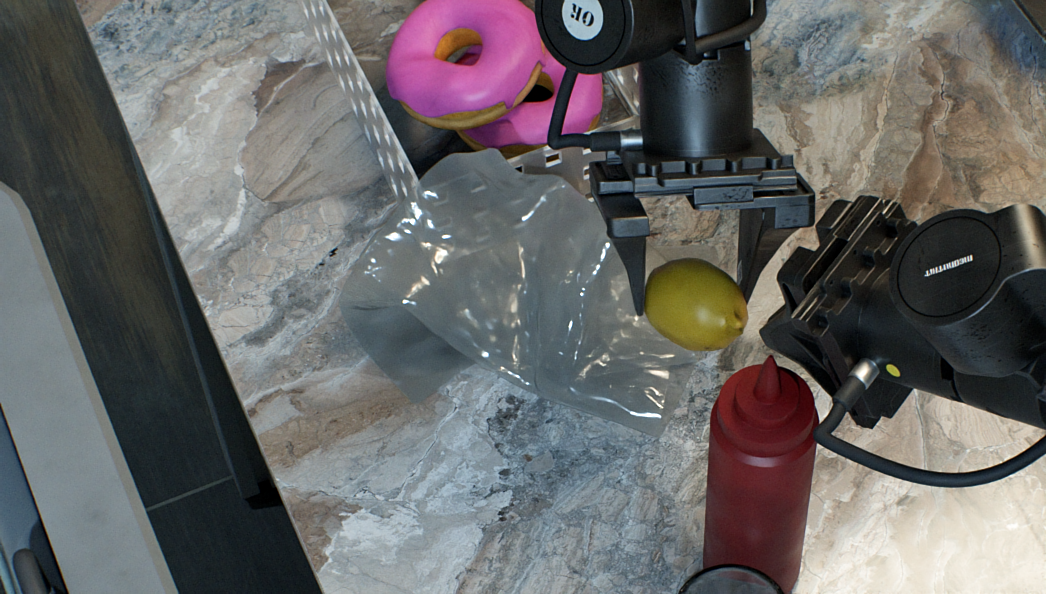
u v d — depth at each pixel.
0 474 1.087
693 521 1.203
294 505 1.210
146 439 2.068
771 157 1.033
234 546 2.002
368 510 1.208
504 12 1.304
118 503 1.043
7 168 2.262
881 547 1.193
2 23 2.382
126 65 1.399
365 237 1.317
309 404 1.248
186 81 1.390
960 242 0.887
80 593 1.015
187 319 1.754
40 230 2.214
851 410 1.033
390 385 1.256
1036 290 0.876
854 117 1.369
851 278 0.975
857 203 0.994
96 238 2.207
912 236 0.903
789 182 1.032
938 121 1.367
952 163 1.347
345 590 1.180
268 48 1.406
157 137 1.364
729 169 1.030
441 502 1.211
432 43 1.317
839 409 0.981
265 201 1.333
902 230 0.992
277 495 2.029
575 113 1.317
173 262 1.688
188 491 2.036
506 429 1.238
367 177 1.343
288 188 1.339
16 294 1.114
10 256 1.128
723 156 1.038
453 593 1.179
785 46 1.403
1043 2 1.363
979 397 0.950
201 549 2.000
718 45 1.009
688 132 1.035
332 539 1.198
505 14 1.303
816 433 0.976
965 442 1.231
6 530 1.068
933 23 1.415
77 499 1.044
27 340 1.098
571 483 1.218
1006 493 1.212
